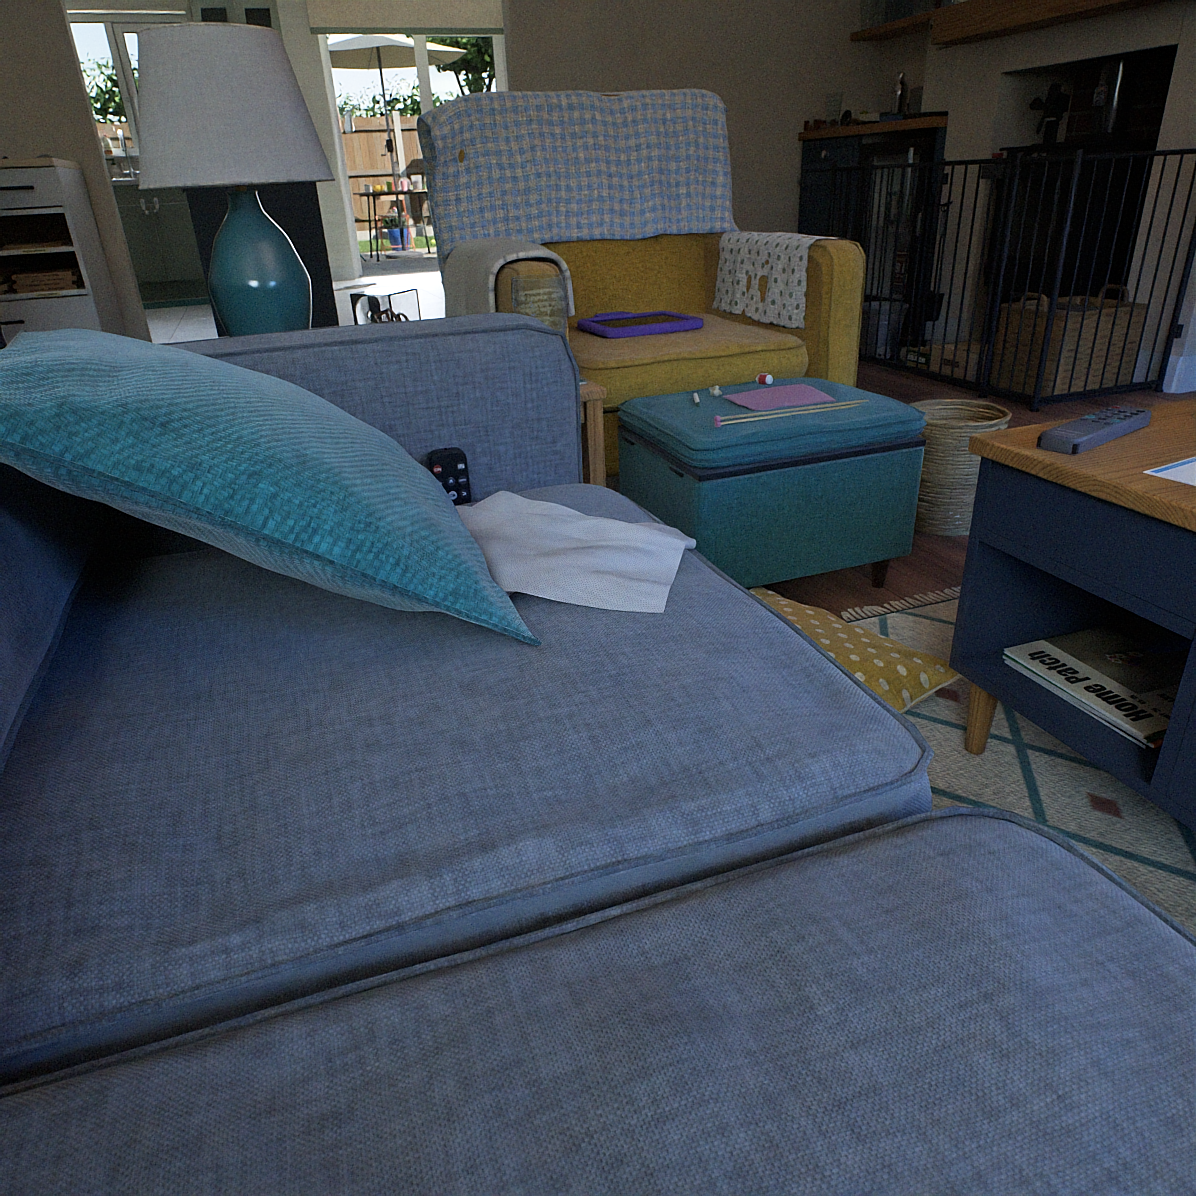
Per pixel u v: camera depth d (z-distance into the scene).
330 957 0.419
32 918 0.426
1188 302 2.865
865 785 0.514
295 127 1.202
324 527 0.574
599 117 2.151
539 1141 0.311
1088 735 0.986
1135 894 0.425
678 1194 0.288
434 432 0.995
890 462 1.540
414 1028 0.368
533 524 0.834
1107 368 2.918
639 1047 0.341
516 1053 0.348
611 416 1.821
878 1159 0.301
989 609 1.127
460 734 0.545
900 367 3.490
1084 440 0.943
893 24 4.144
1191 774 0.856
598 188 2.179
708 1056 0.337
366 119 13.789
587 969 0.395
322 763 0.521
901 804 0.523
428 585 0.605
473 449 1.020
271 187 4.961
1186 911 0.933
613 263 2.239
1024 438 1.012
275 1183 0.302
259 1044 0.363
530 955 0.403
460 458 0.986
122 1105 0.337
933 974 0.367
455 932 0.441
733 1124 0.311
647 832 0.477
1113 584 0.900
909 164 3.148
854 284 1.864
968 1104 0.318
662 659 0.615
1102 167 3.009
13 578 0.555
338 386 0.944
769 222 4.695
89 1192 0.304
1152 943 0.384
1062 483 0.922
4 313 3.206
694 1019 0.355
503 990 0.383
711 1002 0.369
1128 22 2.880
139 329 3.893
